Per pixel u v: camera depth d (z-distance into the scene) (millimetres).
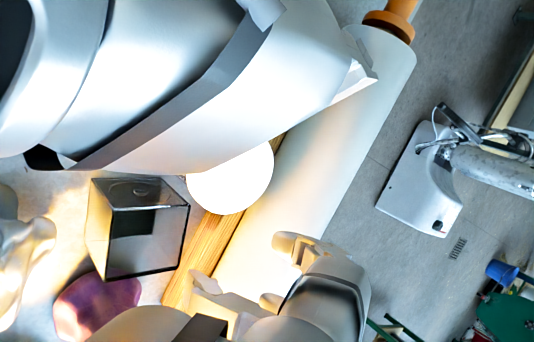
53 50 53
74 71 57
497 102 2469
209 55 76
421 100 2244
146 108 81
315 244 279
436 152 2305
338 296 187
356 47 152
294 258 291
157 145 101
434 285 3705
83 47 56
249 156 364
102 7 56
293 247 292
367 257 2611
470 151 2087
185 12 70
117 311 375
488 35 2426
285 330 149
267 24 69
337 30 111
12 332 390
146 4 66
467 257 4001
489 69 2620
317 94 111
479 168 2036
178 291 475
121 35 65
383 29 444
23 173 338
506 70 2792
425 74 2161
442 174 2339
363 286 205
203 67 77
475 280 4553
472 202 3445
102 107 75
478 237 3962
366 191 2268
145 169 118
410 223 2167
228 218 468
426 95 2256
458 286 4218
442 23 2067
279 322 157
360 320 187
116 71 69
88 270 416
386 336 2722
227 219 467
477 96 2670
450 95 2431
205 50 74
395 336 2916
